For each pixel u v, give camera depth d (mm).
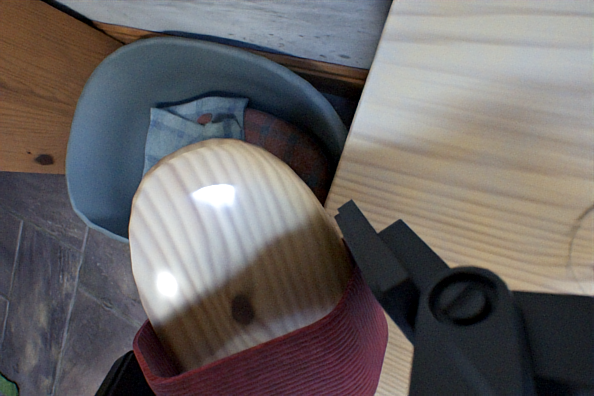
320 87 756
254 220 83
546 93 124
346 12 402
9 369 1425
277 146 770
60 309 1264
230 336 92
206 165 78
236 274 87
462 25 134
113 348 1150
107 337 1160
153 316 89
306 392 70
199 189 79
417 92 142
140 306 1088
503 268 131
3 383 1431
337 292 92
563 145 122
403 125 145
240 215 82
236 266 86
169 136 892
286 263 88
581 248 121
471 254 136
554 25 122
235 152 79
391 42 146
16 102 763
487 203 133
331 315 68
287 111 822
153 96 900
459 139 136
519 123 128
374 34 439
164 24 701
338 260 90
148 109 927
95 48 884
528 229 128
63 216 1234
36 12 738
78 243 1204
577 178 121
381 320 89
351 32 455
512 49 128
